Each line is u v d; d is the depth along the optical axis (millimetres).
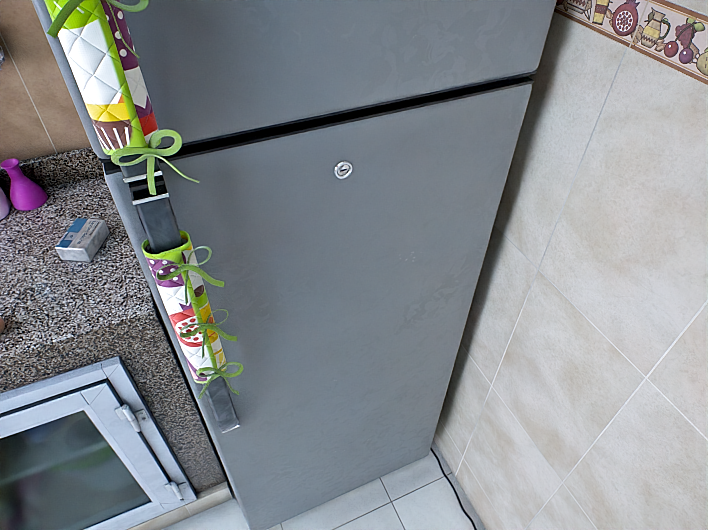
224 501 1504
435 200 762
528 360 1015
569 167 765
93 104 415
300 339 854
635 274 708
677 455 731
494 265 1030
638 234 684
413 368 1103
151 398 1068
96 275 969
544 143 799
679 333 669
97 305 915
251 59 502
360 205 702
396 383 1117
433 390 1227
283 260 710
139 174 480
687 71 561
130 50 378
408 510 1502
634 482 831
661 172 626
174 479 1300
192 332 636
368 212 718
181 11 448
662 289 674
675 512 766
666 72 584
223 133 544
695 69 553
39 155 1130
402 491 1541
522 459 1152
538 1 601
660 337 699
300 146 595
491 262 1037
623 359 775
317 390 991
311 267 745
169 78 481
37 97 1051
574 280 825
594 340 822
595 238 757
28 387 895
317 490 1342
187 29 460
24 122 1072
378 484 1555
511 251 962
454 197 776
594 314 805
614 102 660
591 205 746
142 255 605
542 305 922
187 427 1197
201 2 450
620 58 634
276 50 507
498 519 1366
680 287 648
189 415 1168
